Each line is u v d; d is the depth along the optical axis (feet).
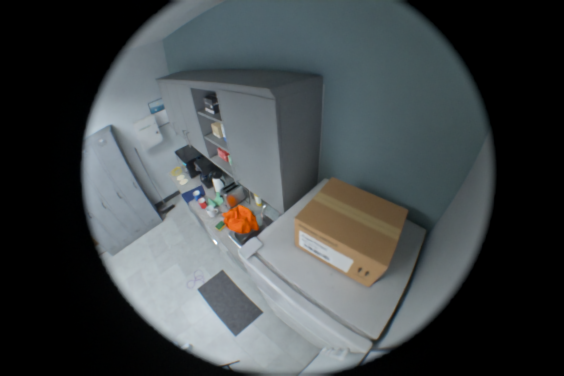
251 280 6.883
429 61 1.579
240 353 4.479
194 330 4.977
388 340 1.333
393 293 1.855
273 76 2.720
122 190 6.760
